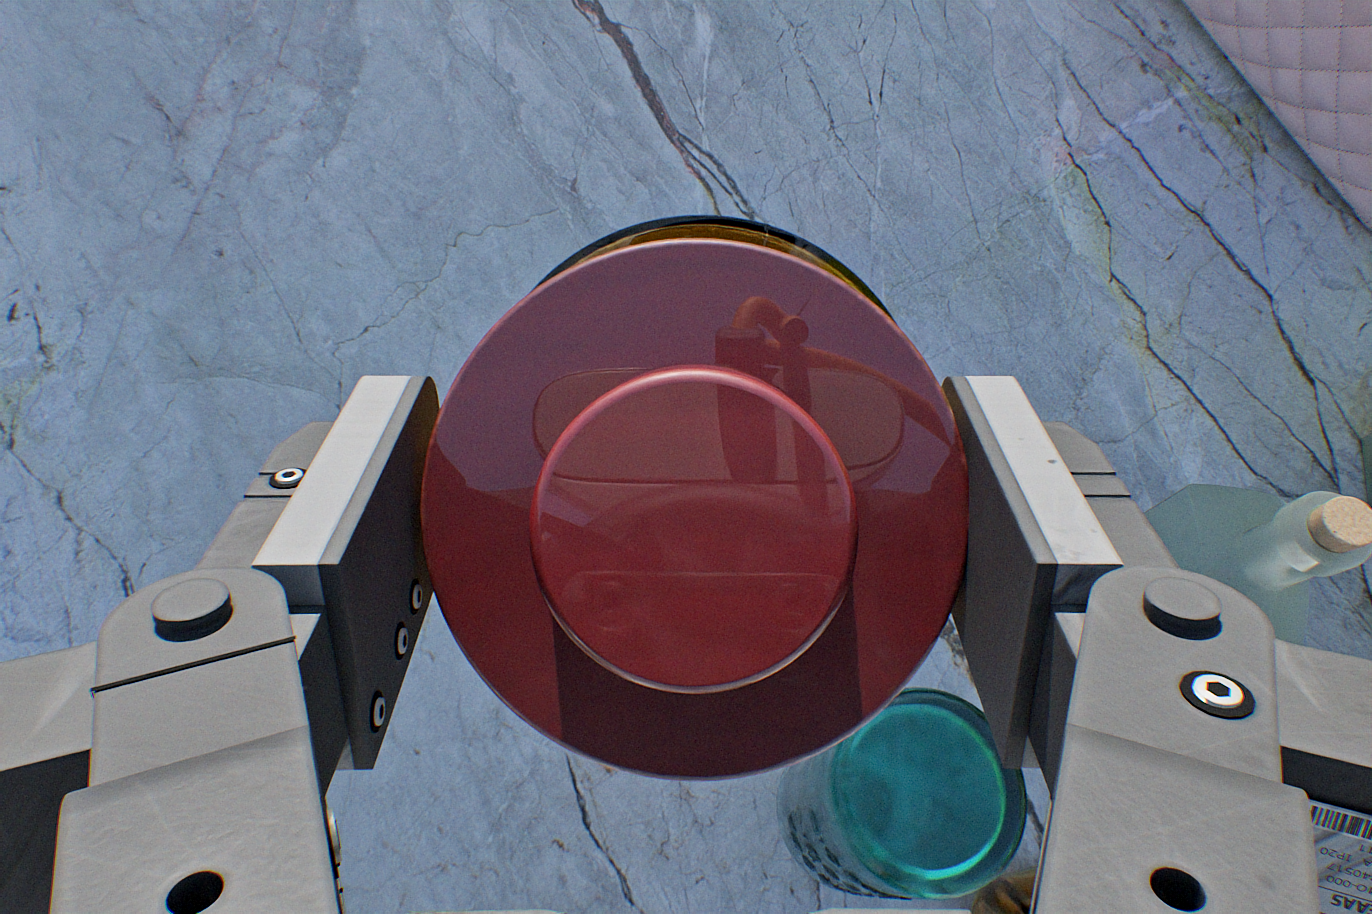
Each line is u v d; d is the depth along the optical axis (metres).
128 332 0.569
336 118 0.625
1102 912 0.056
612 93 0.650
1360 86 0.605
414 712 0.516
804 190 0.639
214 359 0.568
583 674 0.114
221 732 0.073
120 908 0.056
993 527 0.103
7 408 0.550
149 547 0.532
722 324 0.111
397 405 0.114
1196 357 0.623
